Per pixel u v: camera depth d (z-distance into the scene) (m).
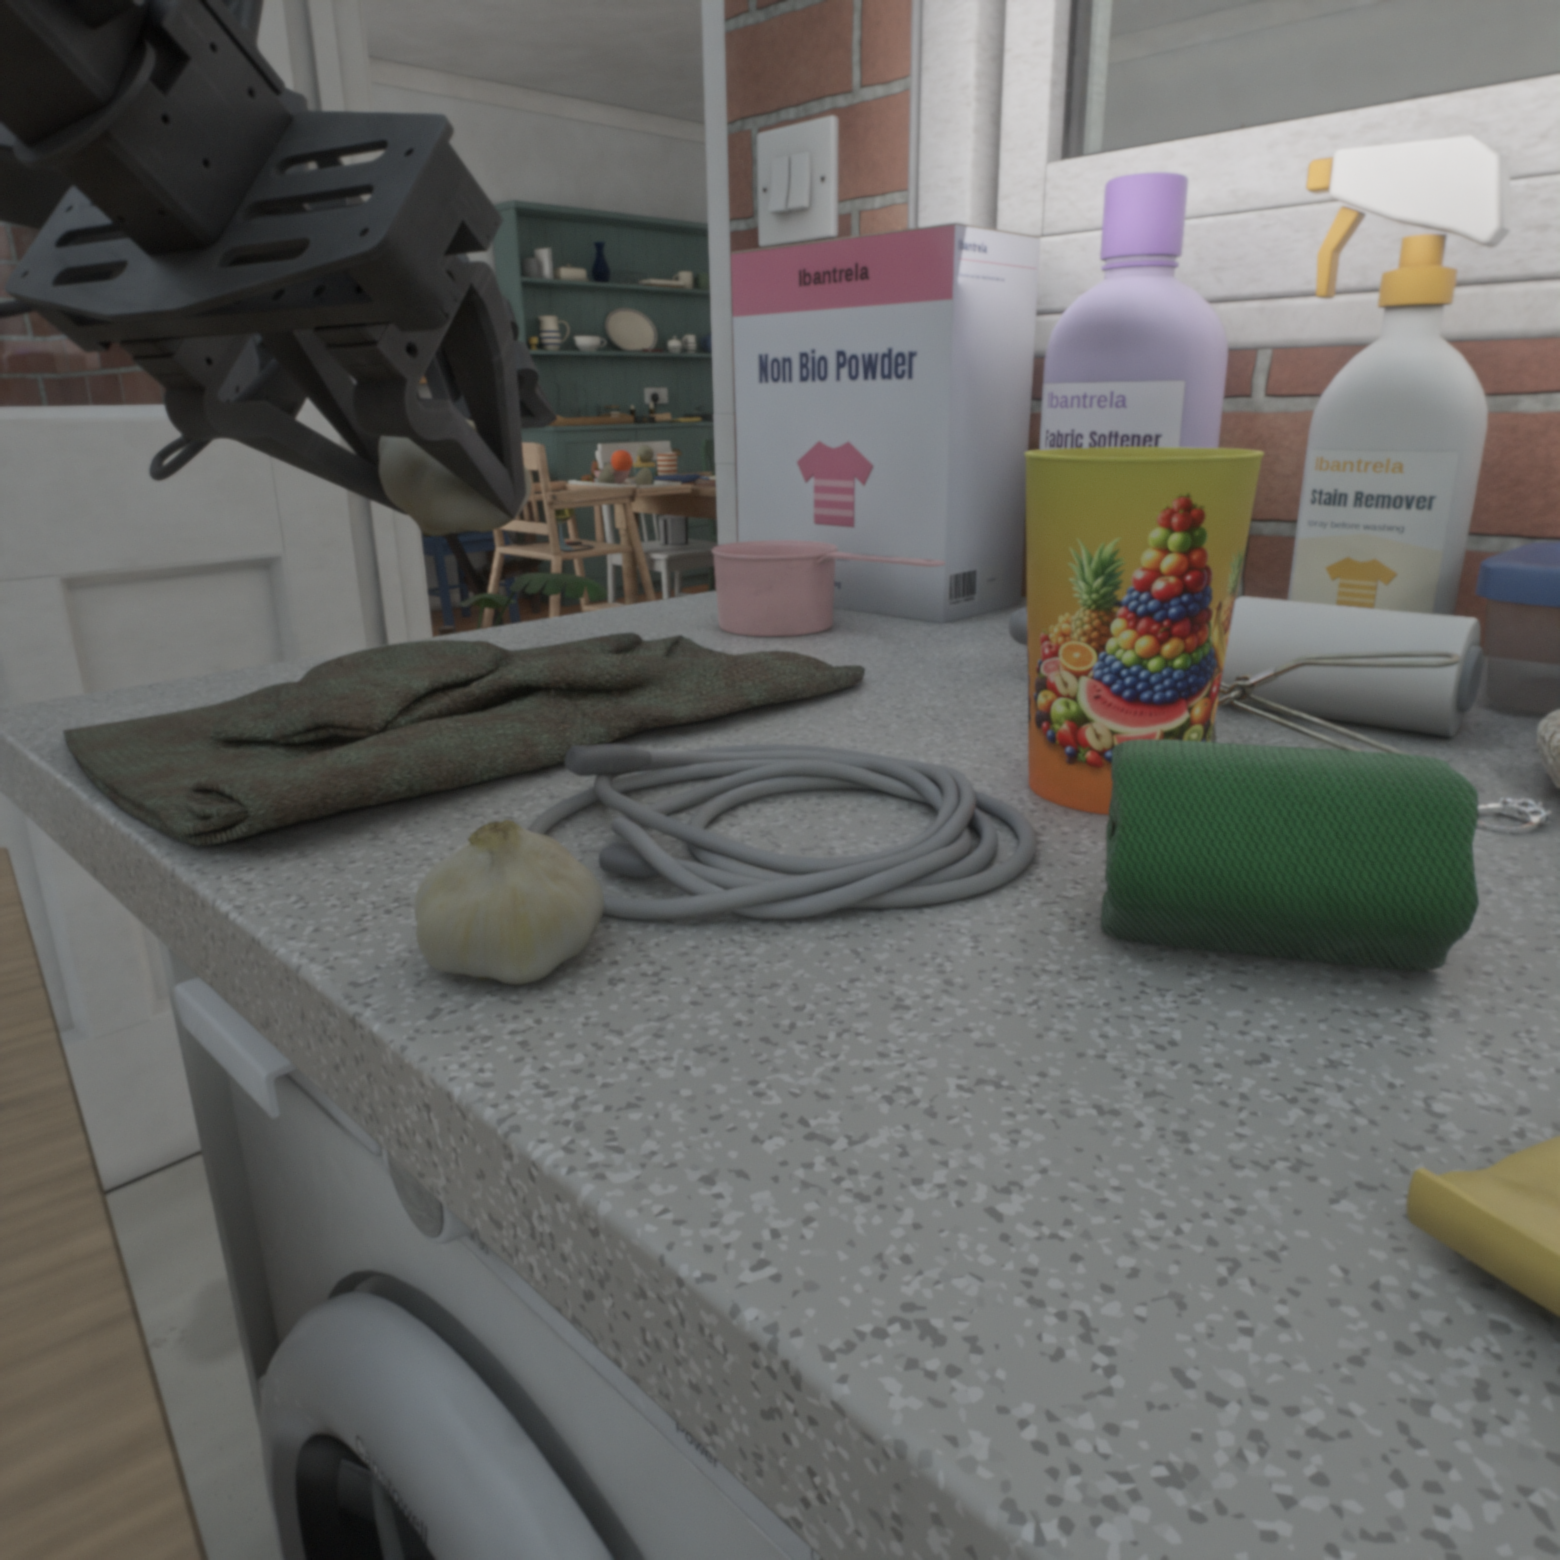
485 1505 0.432
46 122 0.256
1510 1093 0.248
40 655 1.410
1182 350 0.645
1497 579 0.518
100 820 0.437
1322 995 0.290
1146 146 0.753
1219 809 0.292
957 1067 0.261
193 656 1.552
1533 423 0.614
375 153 1.612
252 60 0.283
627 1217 0.215
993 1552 0.158
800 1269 0.201
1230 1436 0.168
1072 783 0.418
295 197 0.276
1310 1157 0.229
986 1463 0.164
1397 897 0.279
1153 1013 0.282
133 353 0.329
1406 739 0.500
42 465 1.369
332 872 0.374
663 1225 0.212
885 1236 0.209
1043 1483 0.161
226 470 1.514
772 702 0.554
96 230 0.316
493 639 0.737
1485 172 0.540
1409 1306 0.191
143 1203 1.593
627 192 6.355
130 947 1.559
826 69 0.885
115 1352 0.342
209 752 0.476
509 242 5.753
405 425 0.298
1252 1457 0.164
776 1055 0.267
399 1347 0.496
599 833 0.405
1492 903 0.340
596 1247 0.223
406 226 0.256
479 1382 0.474
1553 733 0.419
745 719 0.546
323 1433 0.552
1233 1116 0.242
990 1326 0.188
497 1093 0.253
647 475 3.983
